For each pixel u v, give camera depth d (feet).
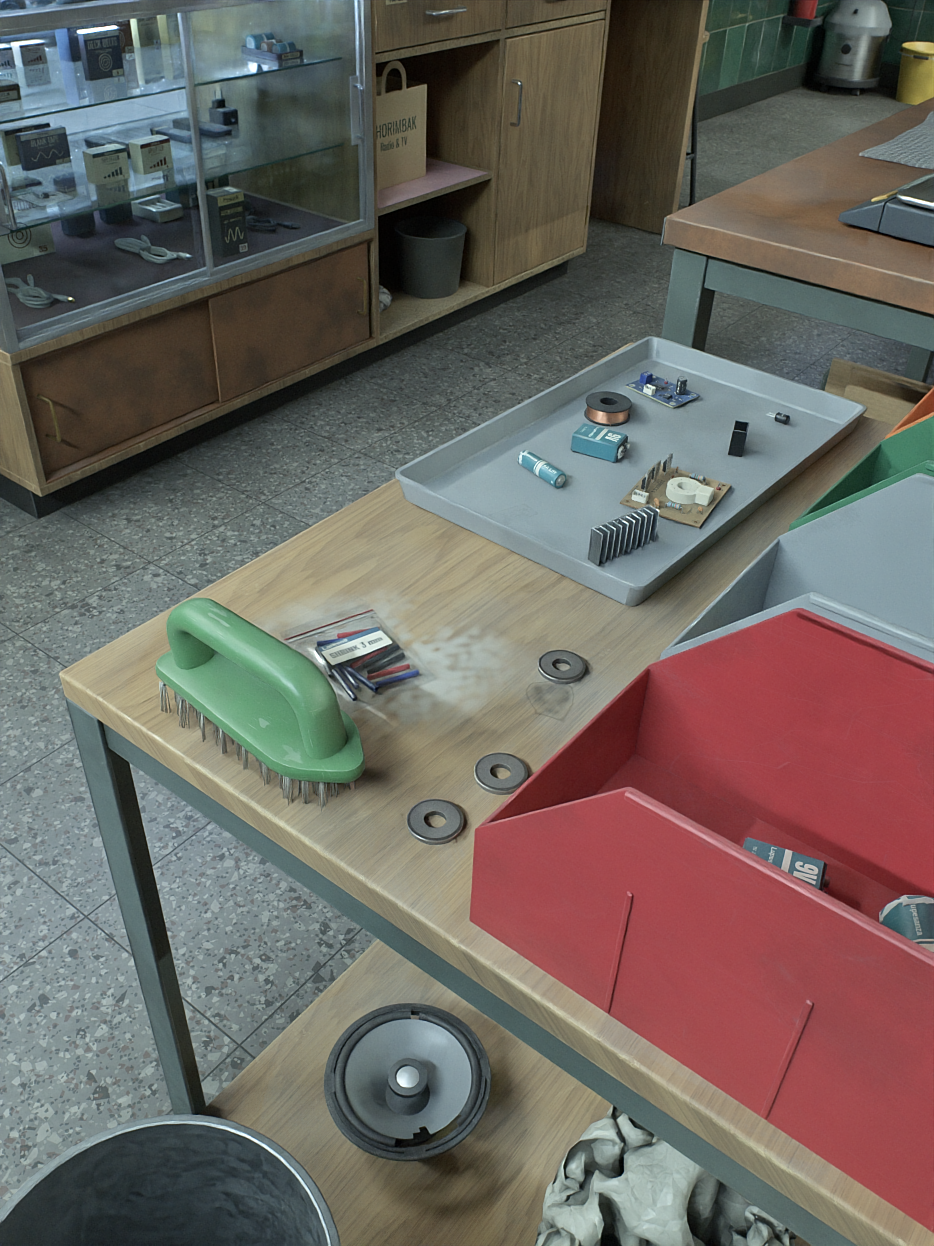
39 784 5.357
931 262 3.478
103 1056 4.223
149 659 2.381
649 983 1.611
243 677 2.163
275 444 8.214
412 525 2.852
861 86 18.871
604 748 2.022
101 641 6.264
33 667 6.061
